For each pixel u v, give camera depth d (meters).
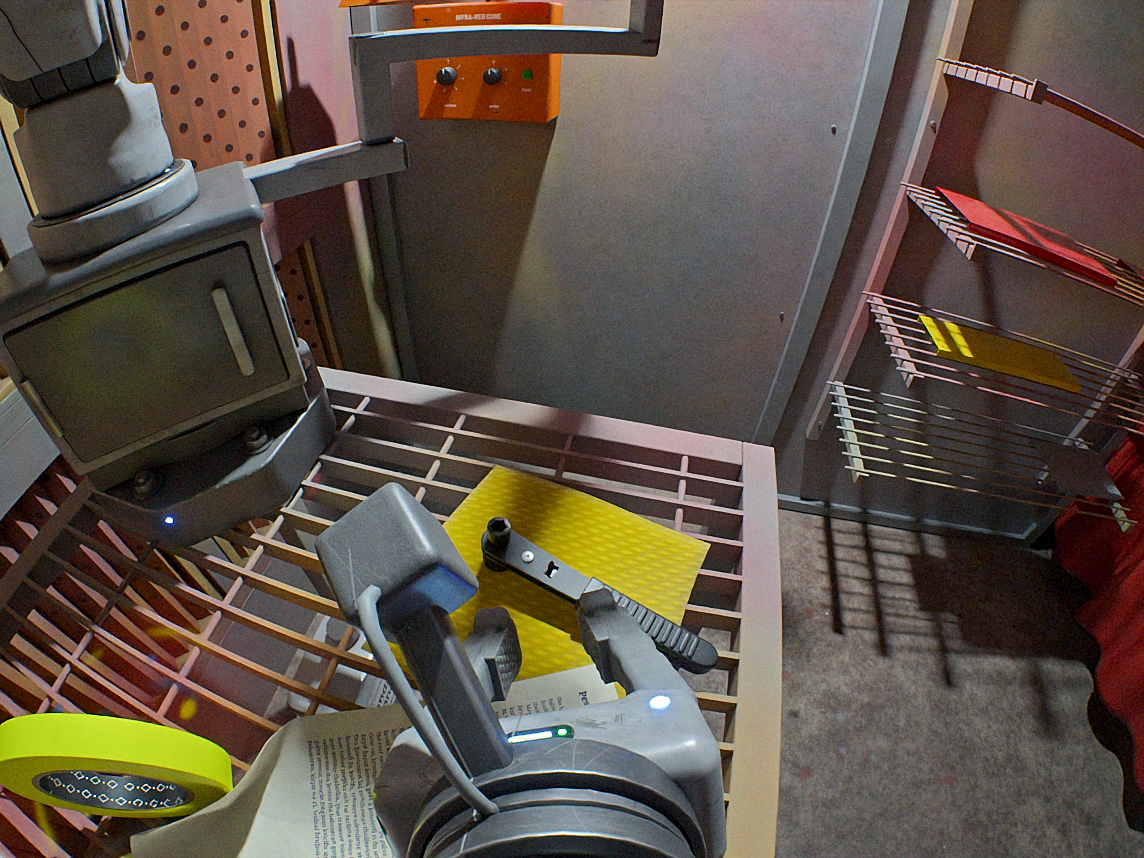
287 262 0.917
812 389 1.225
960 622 1.215
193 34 0.523
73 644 0.524
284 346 0.341
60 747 0.128
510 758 0.098
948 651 1.153
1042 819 0.792
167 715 0.681
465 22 0.752
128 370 0.271
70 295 0.225
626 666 0.180
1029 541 1.370
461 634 0.313
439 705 0.098
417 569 0.094
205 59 0.576
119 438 0.289
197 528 0.330
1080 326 0.915
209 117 0.614
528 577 0.328
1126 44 0.522
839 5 0.677
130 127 0.218
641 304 1.177
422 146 1.013
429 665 0.100
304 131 0.815
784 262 1.032
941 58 0.648
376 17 0.829
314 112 0.823
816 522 1.470
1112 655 0.889
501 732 0.101
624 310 1.197
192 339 0.291
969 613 1.234
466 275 1.216
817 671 1.131
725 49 0.780
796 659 1.156
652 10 0.392
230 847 0.197
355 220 1.059
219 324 0.298
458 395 0.484
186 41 0.525
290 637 0.300
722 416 1.343
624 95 0.875
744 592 0.347
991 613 1.230
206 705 0.783
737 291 1.102
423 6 0.739
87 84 0.178
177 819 0.674
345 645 0.304
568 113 0.919
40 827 0.391
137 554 0.660
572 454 0.434
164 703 0.252
